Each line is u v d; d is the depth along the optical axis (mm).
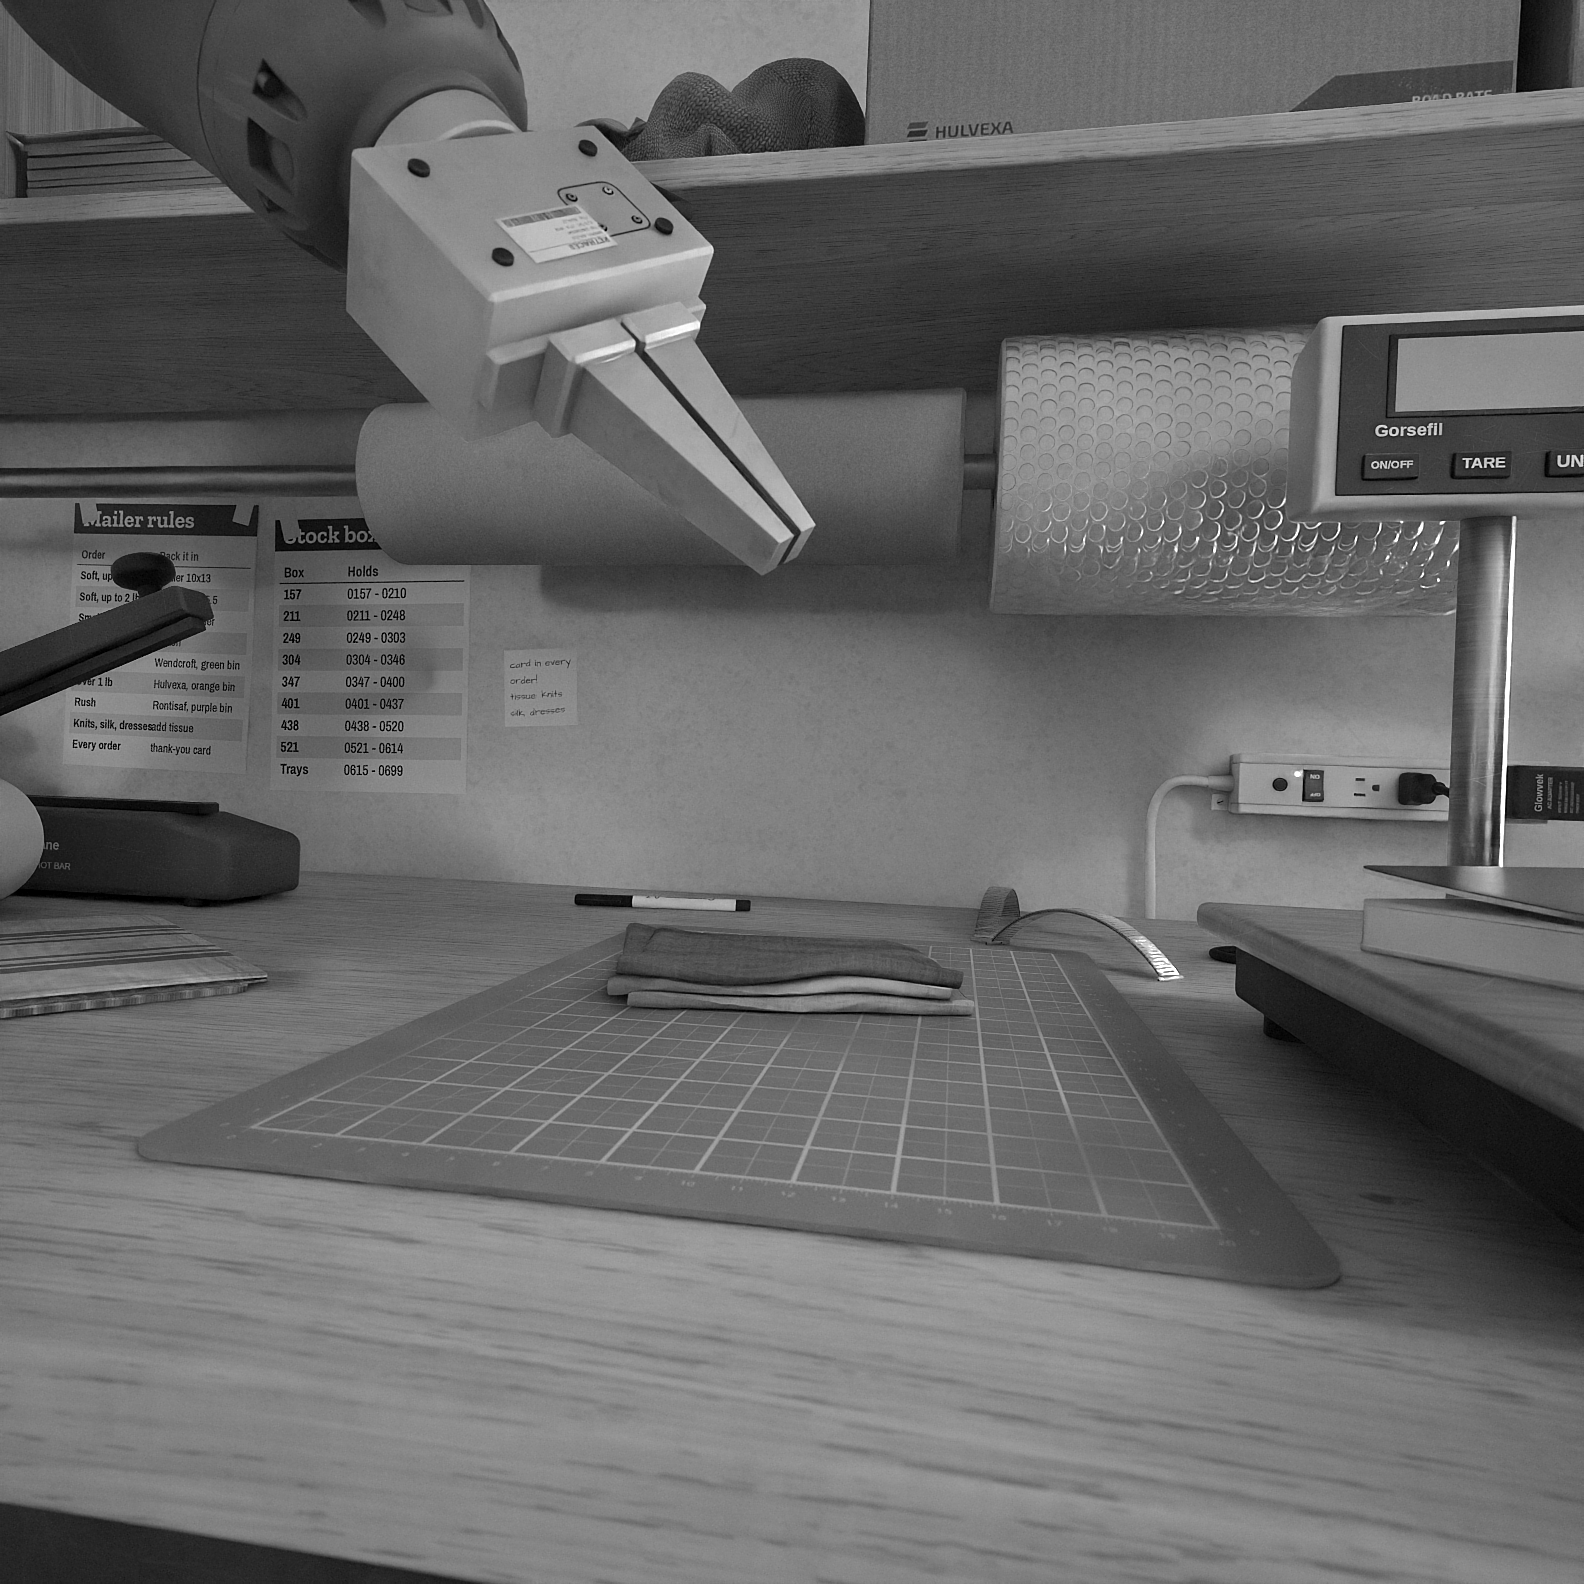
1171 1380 179
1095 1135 298
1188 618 889
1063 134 570
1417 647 858
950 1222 234
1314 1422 169
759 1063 361
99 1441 177
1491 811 529
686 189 610
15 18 326
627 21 981
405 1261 211
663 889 968
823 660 944
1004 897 729
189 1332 183
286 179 309
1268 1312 204
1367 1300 211
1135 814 895
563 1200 242
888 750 933
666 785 968
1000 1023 439
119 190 683
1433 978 287
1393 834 860
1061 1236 229
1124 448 626
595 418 304
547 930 673
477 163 299
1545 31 568
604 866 978
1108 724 900
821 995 446
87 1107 299
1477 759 532
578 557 771
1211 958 661
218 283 754
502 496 736
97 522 1074
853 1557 155
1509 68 555
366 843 1020
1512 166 565
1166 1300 207
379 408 771
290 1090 313
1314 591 661
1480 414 510
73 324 837
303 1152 263
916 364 845
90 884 730
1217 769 884
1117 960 638
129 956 499
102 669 777
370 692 1020
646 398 300
